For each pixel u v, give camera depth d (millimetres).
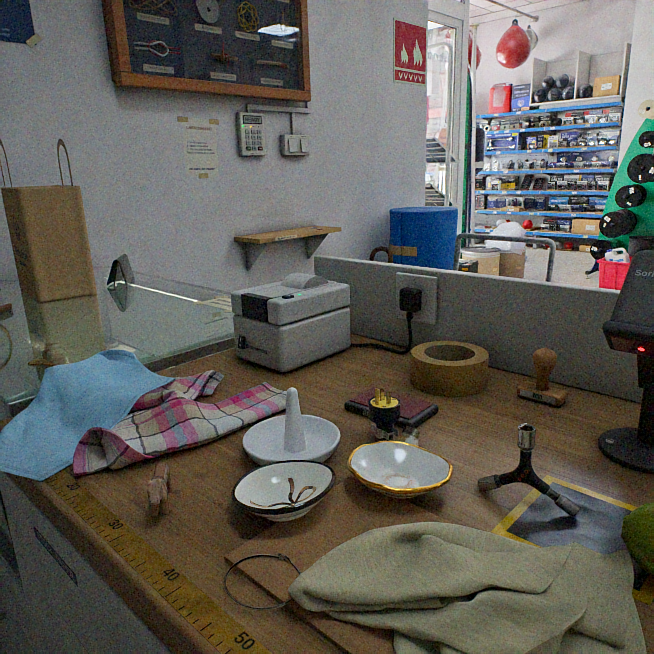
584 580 425
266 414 726
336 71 2507
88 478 602
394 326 1010
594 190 7293
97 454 629
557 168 7533
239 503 498
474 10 7807
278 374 889
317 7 2361
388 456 595
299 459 584
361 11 2557
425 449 597
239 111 2164
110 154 1825
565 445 639
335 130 2568
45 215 1288
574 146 7345
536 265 6690
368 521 507
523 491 553
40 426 716
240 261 2296
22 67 1596
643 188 5465
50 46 1639
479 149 6461
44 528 623
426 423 705
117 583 477
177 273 2088
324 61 2444
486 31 8156
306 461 569
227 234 2224
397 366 907
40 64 1628
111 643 540
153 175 1948
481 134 6416
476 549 449
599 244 5649
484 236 2436
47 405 765
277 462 574
